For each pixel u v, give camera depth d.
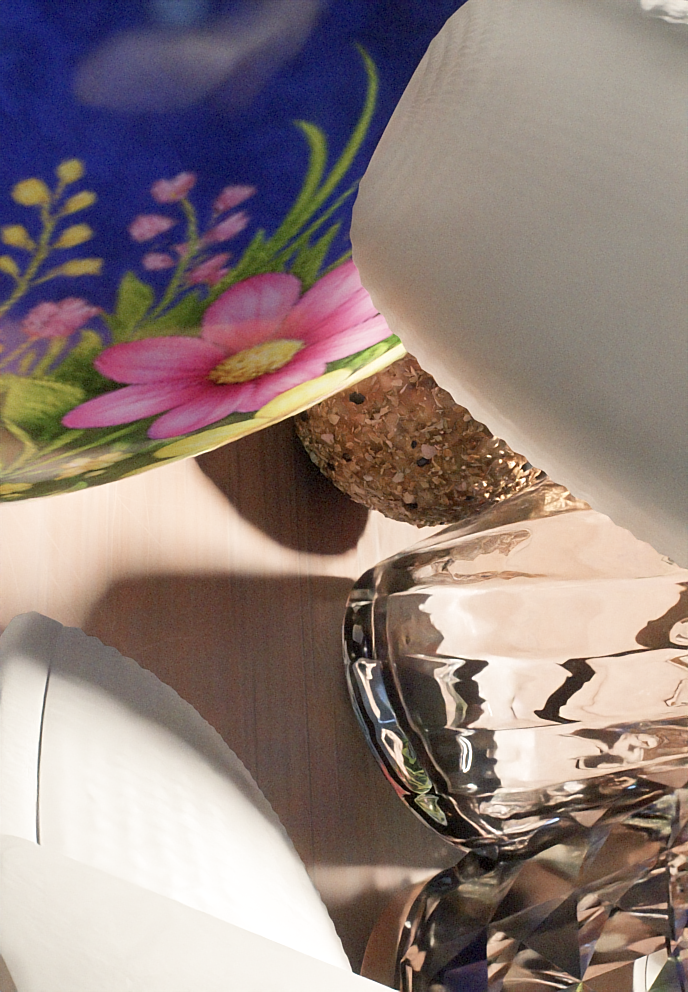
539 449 0.102
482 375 0.101
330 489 0.347
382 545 0.354
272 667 0.309
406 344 0.105
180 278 0.172
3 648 0.078
